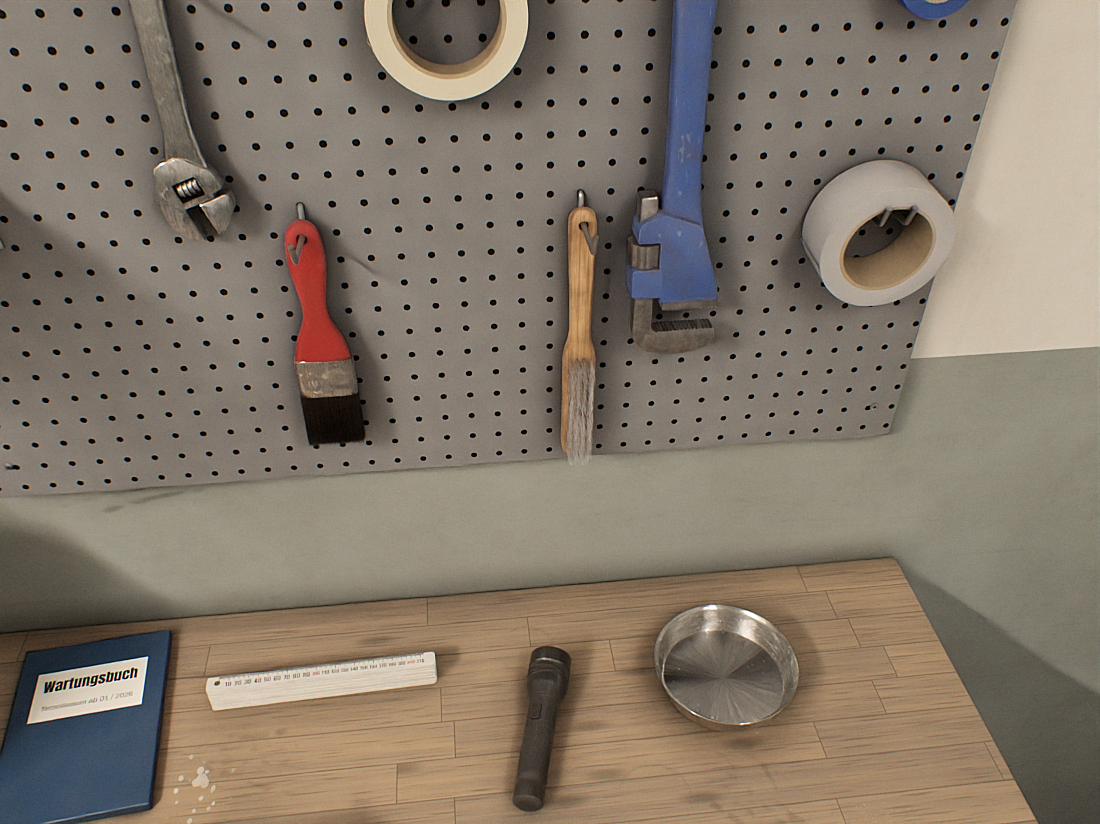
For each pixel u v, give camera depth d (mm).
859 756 933
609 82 719
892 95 751
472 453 936
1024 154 825
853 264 832
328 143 723
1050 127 812
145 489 947
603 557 1089
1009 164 830
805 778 914
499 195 766
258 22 663
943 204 758
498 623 1061
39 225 737
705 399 927
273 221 758
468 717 966
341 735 949
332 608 1077
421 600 1087
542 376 886
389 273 799
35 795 884
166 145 689
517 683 999
